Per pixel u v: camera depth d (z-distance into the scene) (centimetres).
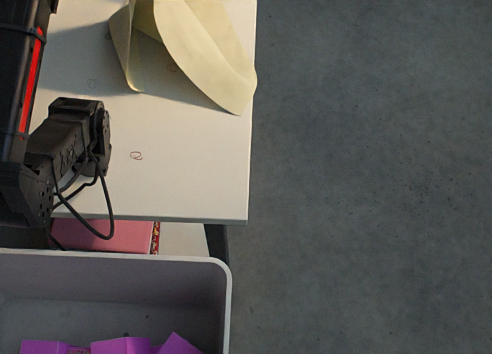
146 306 132.2
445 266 190.9
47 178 72.2
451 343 183.4
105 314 131.8
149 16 110.8
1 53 67.2
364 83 211.4
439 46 216.0
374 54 215.1
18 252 104.4
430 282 189.3
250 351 182.8
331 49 215.8
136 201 103.1
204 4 114.3
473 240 193.5
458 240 193.5
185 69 104.8
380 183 199.7
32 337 130.3
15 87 66.4
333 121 206.8
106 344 117.0
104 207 102.7
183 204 102.9
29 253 104.4
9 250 104.5
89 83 110.1
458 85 211.1
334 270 190.6
